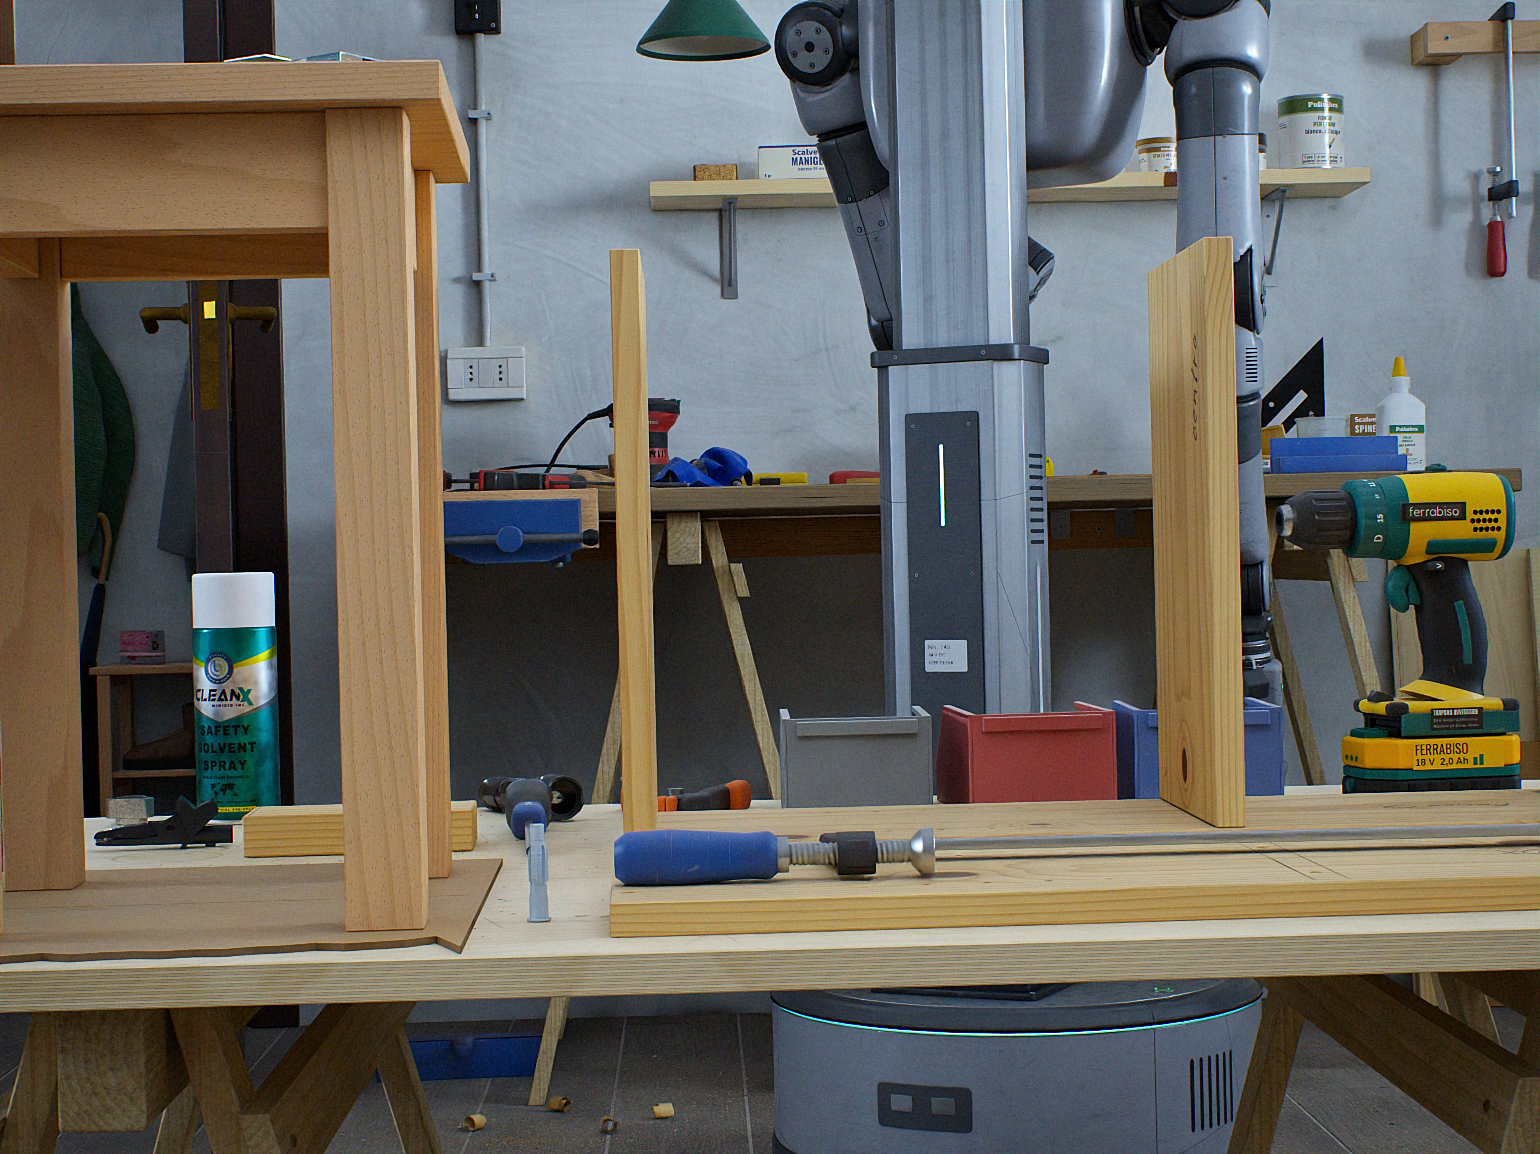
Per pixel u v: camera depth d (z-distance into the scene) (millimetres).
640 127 4124
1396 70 4156
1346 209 4156
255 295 4094
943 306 2717
